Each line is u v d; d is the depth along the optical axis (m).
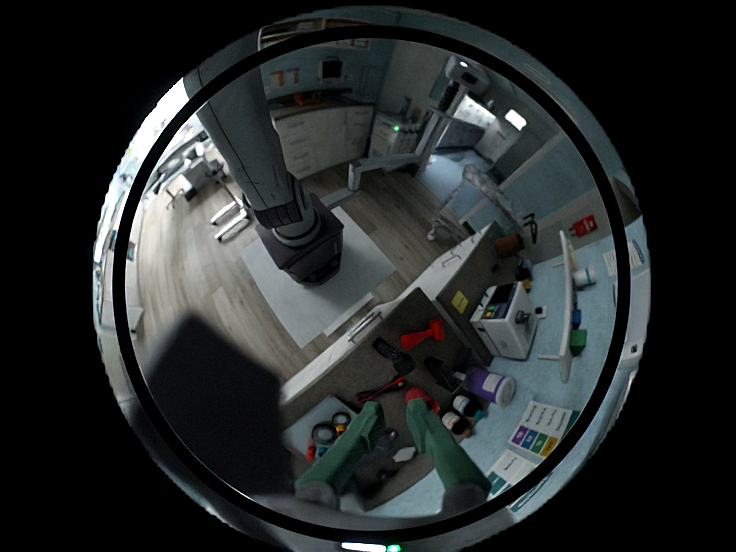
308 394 0.370
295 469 0.267
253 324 1.120
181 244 1.034
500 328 0.413
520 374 0.368
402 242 1.640
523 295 0.426
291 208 0.171
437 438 0.058
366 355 0.437
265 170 0.100
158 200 0.922
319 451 0.253
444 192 2.092
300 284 0.498
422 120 1.153
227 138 0.052
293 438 0.311
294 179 0.162
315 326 0.476
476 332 0.552
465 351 0.476
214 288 1.084
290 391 0.585
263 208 0.146
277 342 1.138
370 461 0.321
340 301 0.514
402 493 0.227
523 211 1.120
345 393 0.394
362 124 1.257
